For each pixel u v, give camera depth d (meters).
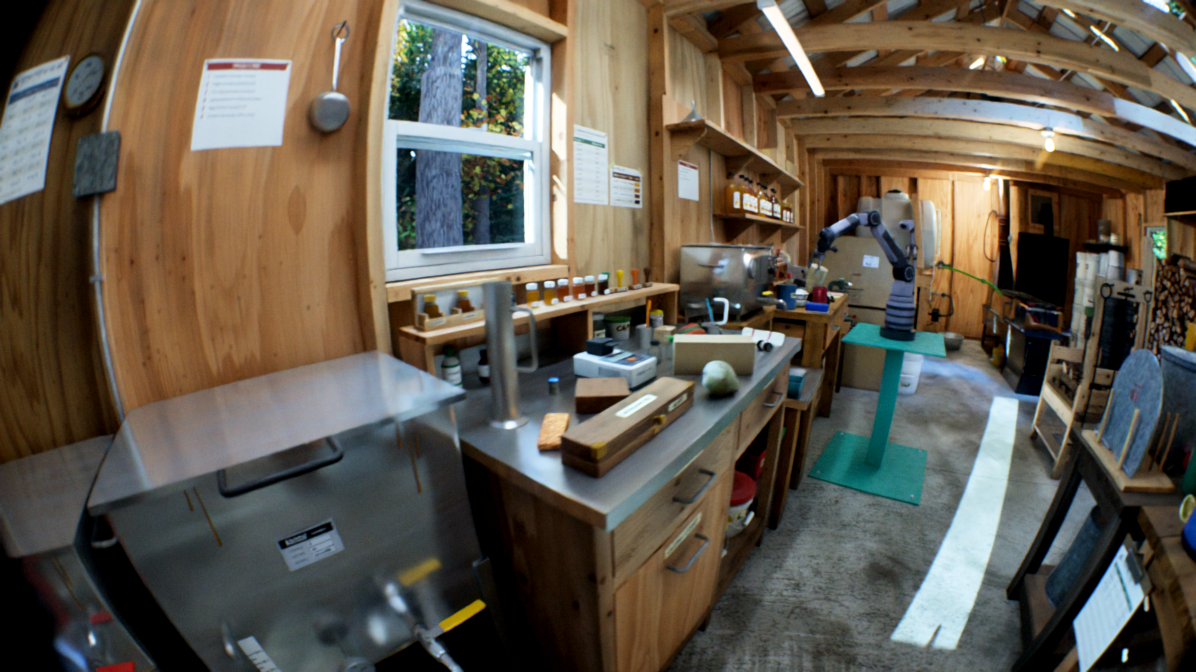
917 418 2.477
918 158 3.708
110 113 0.219
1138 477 0.363
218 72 0.438
